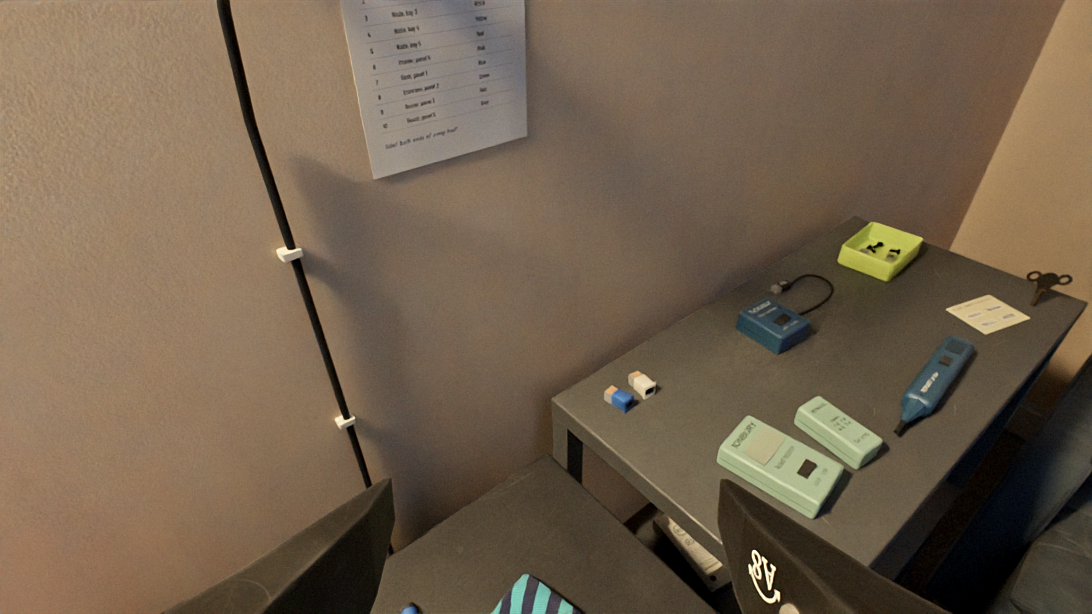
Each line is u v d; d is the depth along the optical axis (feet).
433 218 1.661
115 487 1.430
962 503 5.216
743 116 2.405
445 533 1.914
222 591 0.264
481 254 1.841
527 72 1.635
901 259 2.874
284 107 1.275
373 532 0.355
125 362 1.310
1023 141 4.875
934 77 3.474
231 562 1.773
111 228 1.174
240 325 1.443
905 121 3.504
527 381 2.305
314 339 1.596
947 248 5.572
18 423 1.230
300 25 1.221
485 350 2.063
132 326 1.285
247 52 1.183
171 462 1.495
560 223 2.006
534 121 1.730
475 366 2.068
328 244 1.492
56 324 1.190
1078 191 4.732
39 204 1.084
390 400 1.883
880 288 2.863
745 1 2.081
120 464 1.412
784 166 2.819
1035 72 4.640
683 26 1.942
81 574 1.479
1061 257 4.995
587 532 1.910
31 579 1.403
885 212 4.019
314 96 1.304
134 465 1.435
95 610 1.552
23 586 1.398
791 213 3.104
